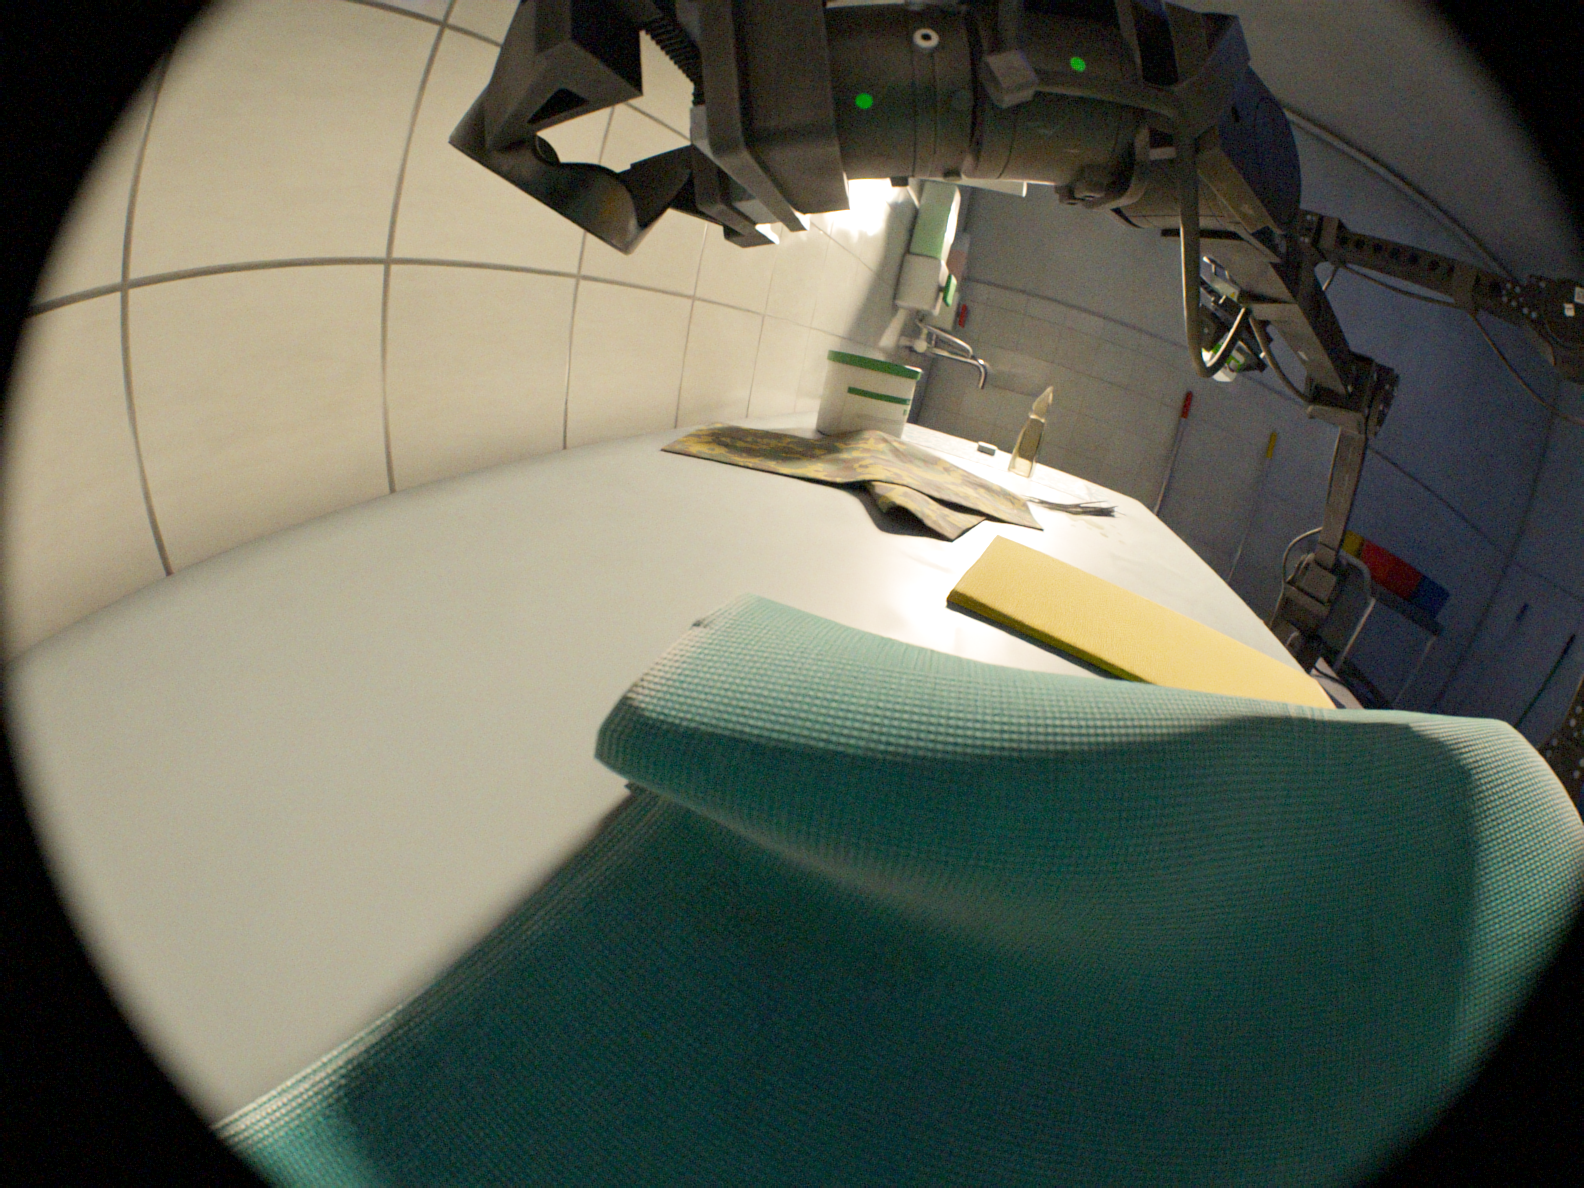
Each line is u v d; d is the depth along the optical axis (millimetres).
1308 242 297
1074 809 59
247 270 84
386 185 130
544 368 295
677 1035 51
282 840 51
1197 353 136
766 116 73
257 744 65
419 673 114
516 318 254
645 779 68
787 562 240
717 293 445
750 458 405
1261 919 54
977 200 1401
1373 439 1032
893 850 60
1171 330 1306
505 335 252
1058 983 61
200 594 89
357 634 116
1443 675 1018
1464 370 669
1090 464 1600
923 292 957
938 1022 58
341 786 71
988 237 1444
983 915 65
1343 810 56
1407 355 833
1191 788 59
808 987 64
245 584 108
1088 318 1418
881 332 1000
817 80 67
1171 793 59
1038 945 64
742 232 148
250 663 83
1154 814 57
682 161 139
